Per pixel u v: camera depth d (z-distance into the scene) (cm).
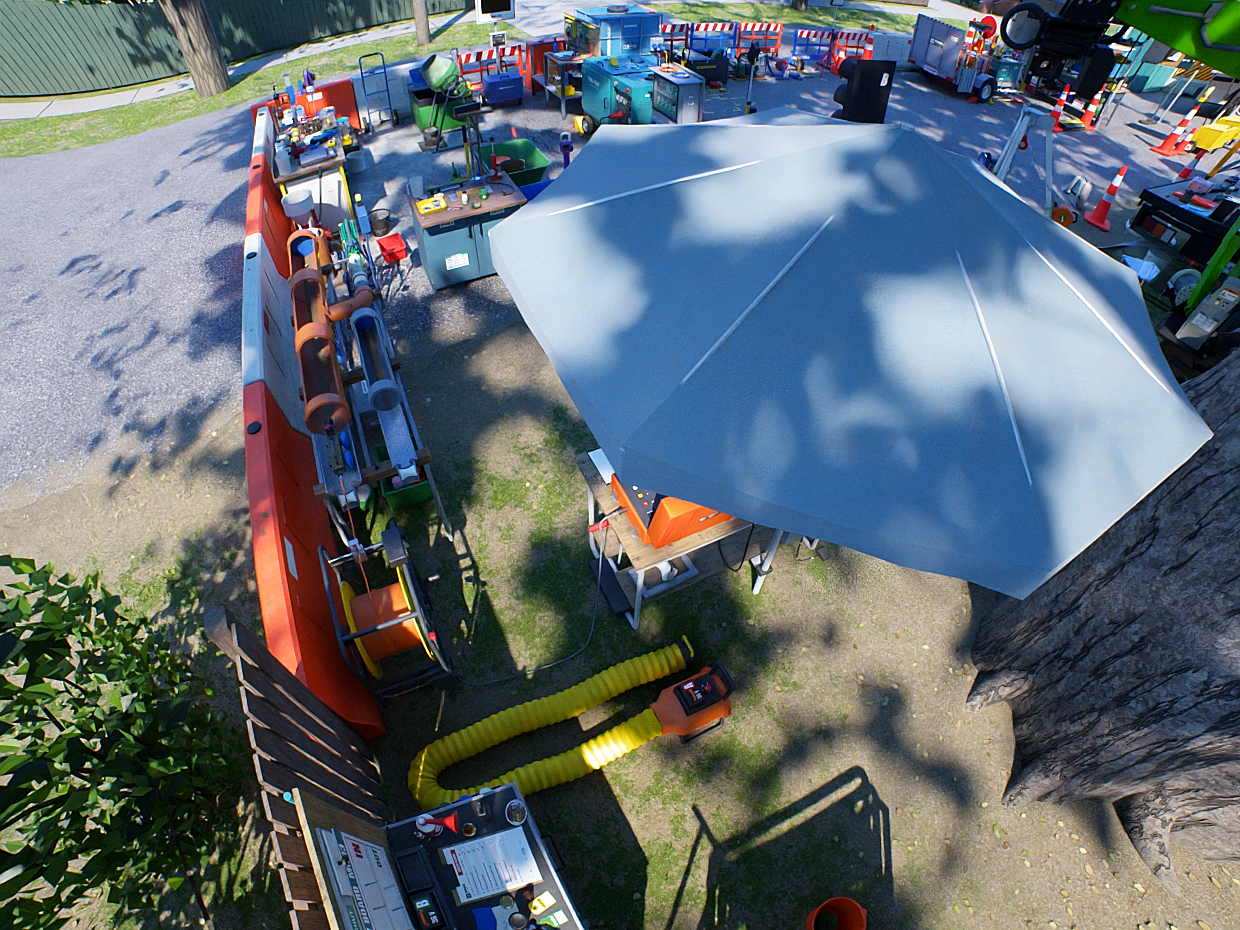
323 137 575.7
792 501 124.6
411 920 168.2
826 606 353.4
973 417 126.2
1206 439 134.5
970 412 126.8
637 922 243.5
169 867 195.3
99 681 163.6
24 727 224.6
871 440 128.5
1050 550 111.0
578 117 773.4
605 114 706.8
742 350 136.3
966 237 145.4
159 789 190.5
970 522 117.6
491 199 492.4
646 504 284.3
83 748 217.4
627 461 131.0
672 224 165.4
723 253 154.7
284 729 184.3
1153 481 129.2
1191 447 133.6
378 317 418.2
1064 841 253.9
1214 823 233.5
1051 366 136.8
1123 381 139.5
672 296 151.8
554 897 184.5
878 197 149.7
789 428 130.5
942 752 293.0
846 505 123.7
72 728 150.7
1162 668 207.8
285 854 137.7
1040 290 146.0
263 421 333.3
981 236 147.9
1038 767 265.5
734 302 142.7
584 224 173.2
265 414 338.4
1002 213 156.1
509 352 487.0
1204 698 194.1
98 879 173.0
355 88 770.1
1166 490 211.7
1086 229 701.8
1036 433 125.0
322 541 348.2
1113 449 131.0
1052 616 271.2
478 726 292.9
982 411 126.1
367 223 440.8
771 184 162.1
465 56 813.9
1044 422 127.8
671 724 289.6
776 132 183.5
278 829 150.3
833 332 138.3
